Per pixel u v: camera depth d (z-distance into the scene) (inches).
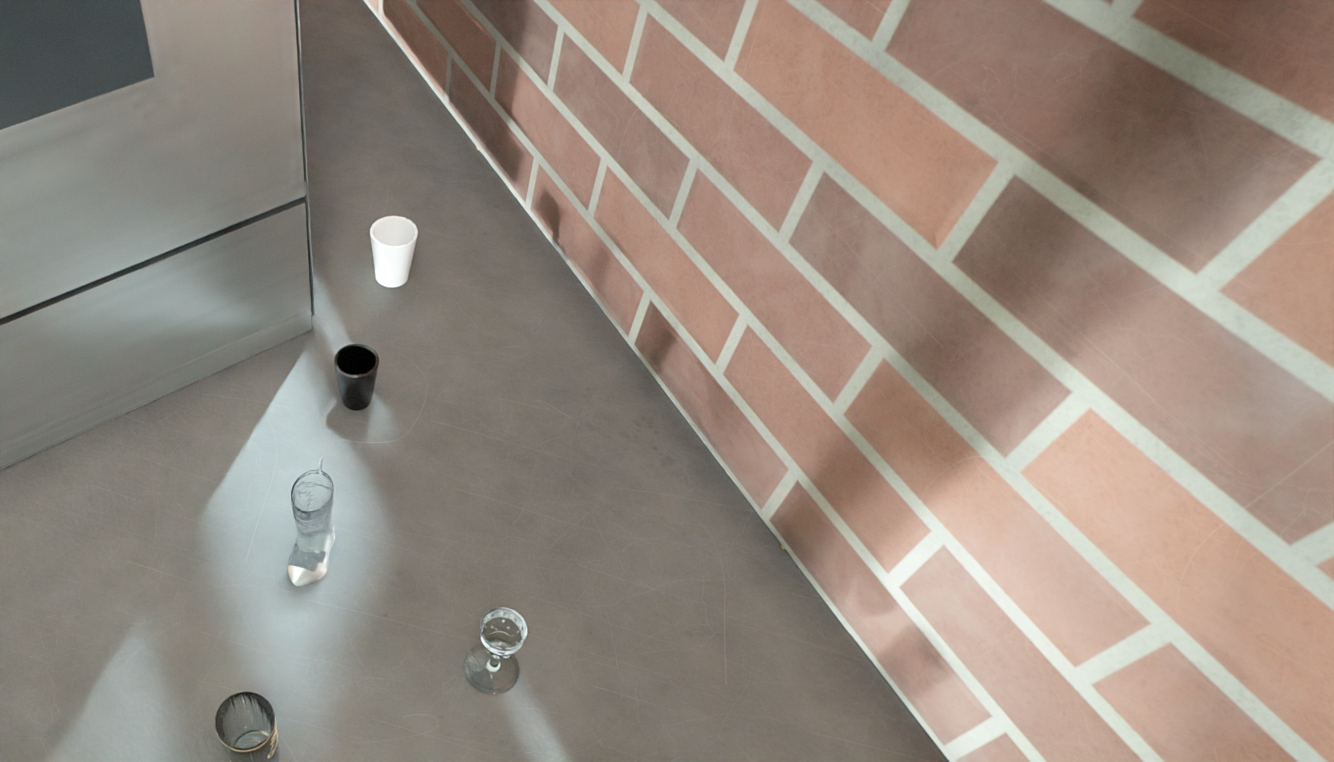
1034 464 21.43
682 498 32.55
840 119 23.69
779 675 28.63
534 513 32.34
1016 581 22.85
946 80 20.68
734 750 27.30
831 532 28.69
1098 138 18.14
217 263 32.16
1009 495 22.30
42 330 30.15
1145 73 17.13
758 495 31.66
